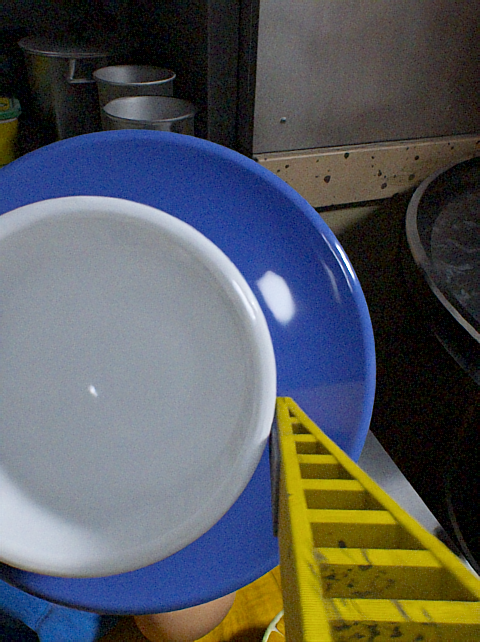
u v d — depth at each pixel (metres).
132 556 0.109
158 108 0.633
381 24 0.651
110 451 0.162
